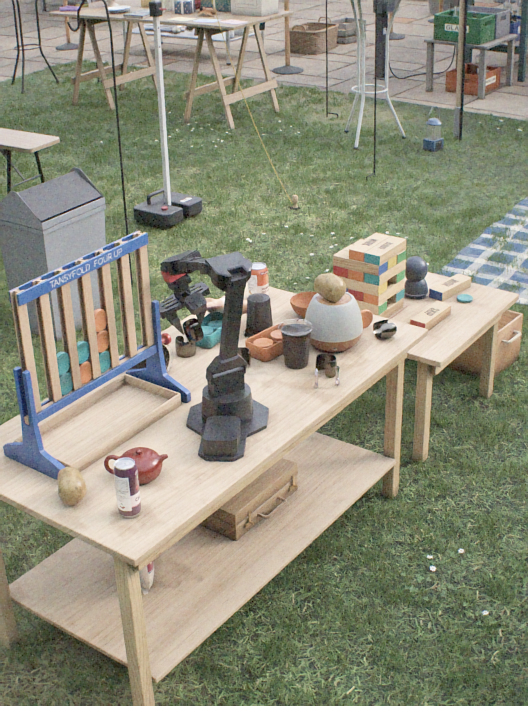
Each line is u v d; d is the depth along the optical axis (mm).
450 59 9243
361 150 6755
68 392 2506
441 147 6720
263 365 2912
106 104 8081
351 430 3724
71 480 2315
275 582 3003
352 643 2765
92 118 7762
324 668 2685
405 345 2988
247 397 2604
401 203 5823
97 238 4450
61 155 6922
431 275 3872
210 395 2608
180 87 8544
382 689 2609
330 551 3120
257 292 3258
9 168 5656
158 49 5274
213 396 2596
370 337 3041
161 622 2634
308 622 2846
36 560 3124
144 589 2750
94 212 4379
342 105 7820
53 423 2638
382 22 8364
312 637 2792
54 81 8993
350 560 3079
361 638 2780
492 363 3825
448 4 11348
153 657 2521
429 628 2802
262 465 2497
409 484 3414
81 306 2483
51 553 3144
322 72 8872
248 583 2760
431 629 2798
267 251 5214
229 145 6958
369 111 7640
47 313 2370
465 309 3603
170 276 2701
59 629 2849
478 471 3463
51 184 4316
